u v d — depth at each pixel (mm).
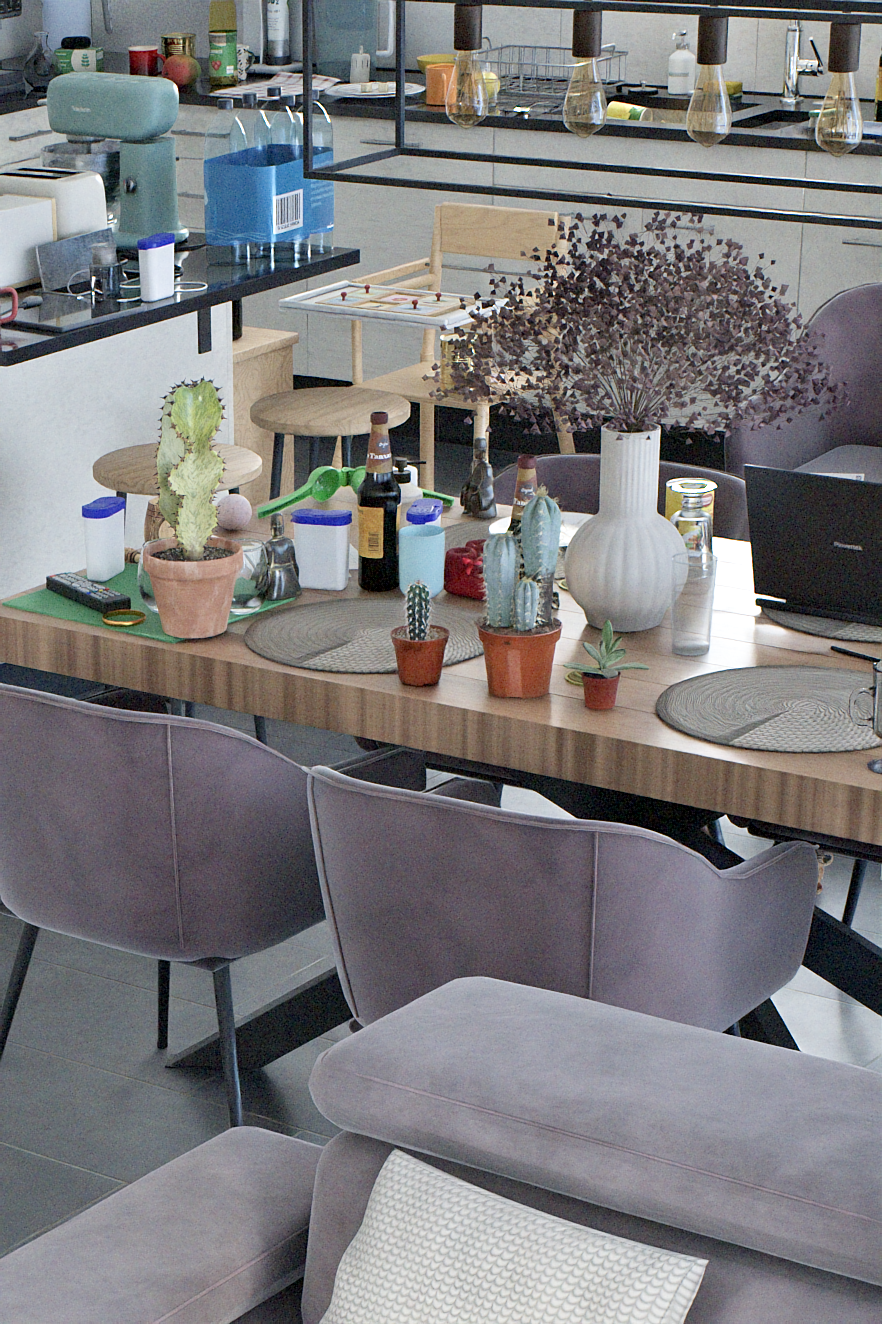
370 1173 3403
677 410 8562
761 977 4453
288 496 5597
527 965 4214
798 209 8145
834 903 5926
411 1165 3299
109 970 5782
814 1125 3197
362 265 9024
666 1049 3367
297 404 6843
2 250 6659
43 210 6719
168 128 7009
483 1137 3301
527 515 4550
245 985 5696
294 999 5298
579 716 4555
